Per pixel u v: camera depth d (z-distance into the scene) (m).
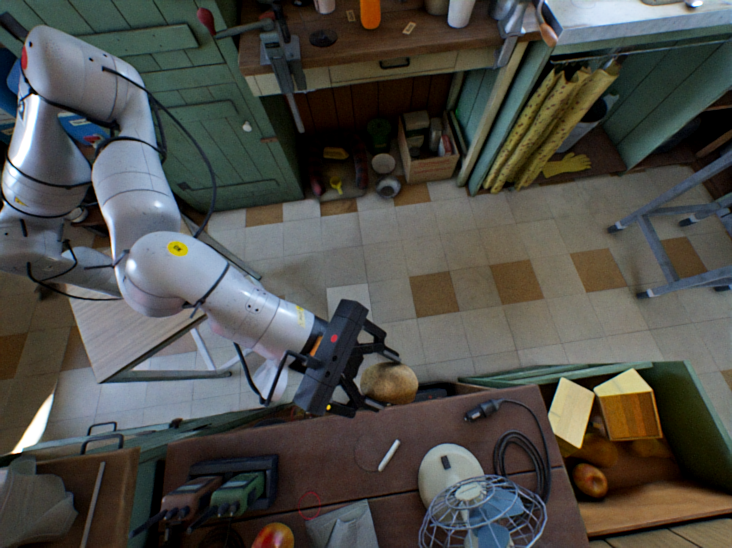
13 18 0.758
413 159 1.686
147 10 0.784
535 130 1.126
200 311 0.788
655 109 1.448
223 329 0.306
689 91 1.296
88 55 0.342
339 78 0.981
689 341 1.346
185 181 1.416
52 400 1.328
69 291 0.821
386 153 1.809
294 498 0.513
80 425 1.285
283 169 1.436
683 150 1.676
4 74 1.067
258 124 1.172
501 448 0.525
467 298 1.453
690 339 1.349
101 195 0.298
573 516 0.493
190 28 0.836
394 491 0.513
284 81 0.852
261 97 1.099
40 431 1.281
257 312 0.315
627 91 1.577
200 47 0.885
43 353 1.410
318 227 1.632
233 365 1.363
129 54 0.865
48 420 1.296
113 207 0.290
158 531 0.502
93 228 1.561
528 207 1.642
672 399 0.711
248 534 0.496
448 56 0.965
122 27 0.811
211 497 0.424
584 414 0.666
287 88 0.873
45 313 1.486
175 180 1.400
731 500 0.590
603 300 1.430
